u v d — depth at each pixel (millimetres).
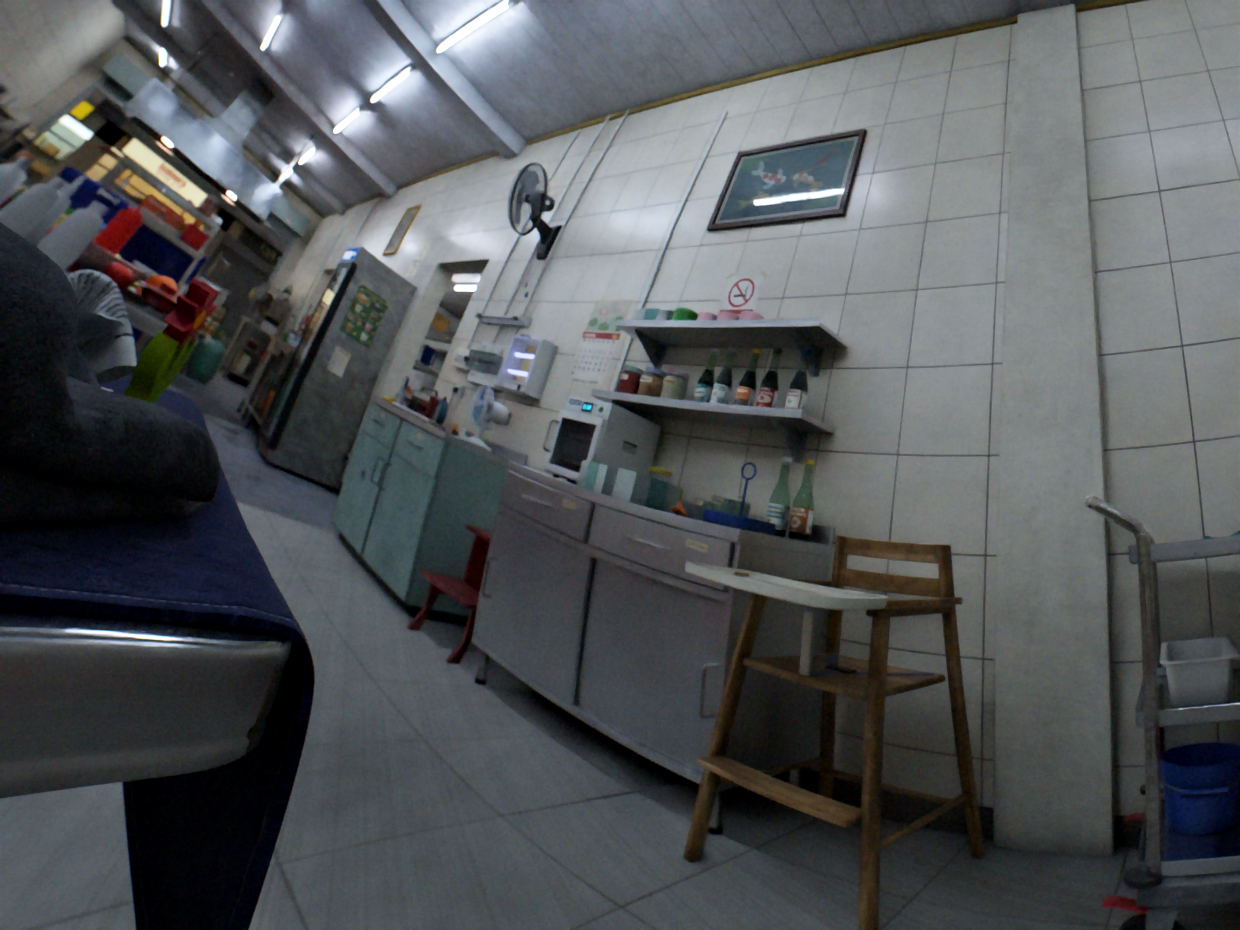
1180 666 763
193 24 1978
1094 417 1504
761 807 739
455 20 2693
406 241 3377
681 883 363
